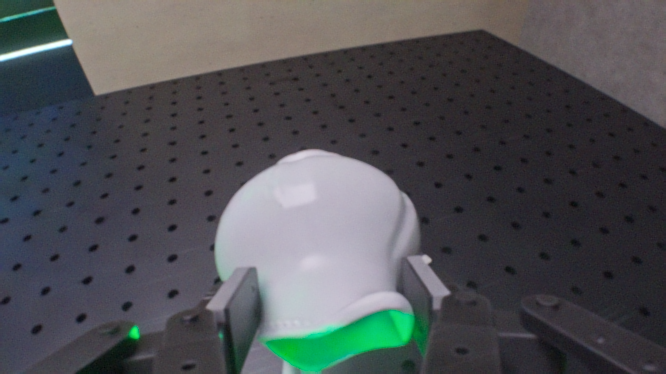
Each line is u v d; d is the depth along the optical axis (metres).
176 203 0.469
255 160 0.535
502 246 0.397
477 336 0.061
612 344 0.061
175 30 0.831
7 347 0.312
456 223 0.427
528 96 0.663
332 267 0.127
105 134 0.609
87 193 0.489
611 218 0.421
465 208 0.445
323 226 0.131
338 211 0.132
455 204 0.451
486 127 0.587
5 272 0.383
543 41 1.128
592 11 0.936
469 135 0.567
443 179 0.488
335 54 0.840
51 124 0.648
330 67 0.783
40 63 2.962
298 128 0.598
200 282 0.374
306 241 0.130
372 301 0.100
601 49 0.945
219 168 0.523
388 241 0.140
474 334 0.062
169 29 0.824
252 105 0.664
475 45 0.868
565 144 0.542
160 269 0.388
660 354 0.056
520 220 0.426
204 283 0.373
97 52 0.794
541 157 0.519
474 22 1.116
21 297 0.358
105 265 0.392
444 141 0.557
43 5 4.676
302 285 0.123
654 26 0.790
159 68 0.871
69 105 0.705
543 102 0.644
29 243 0.418
